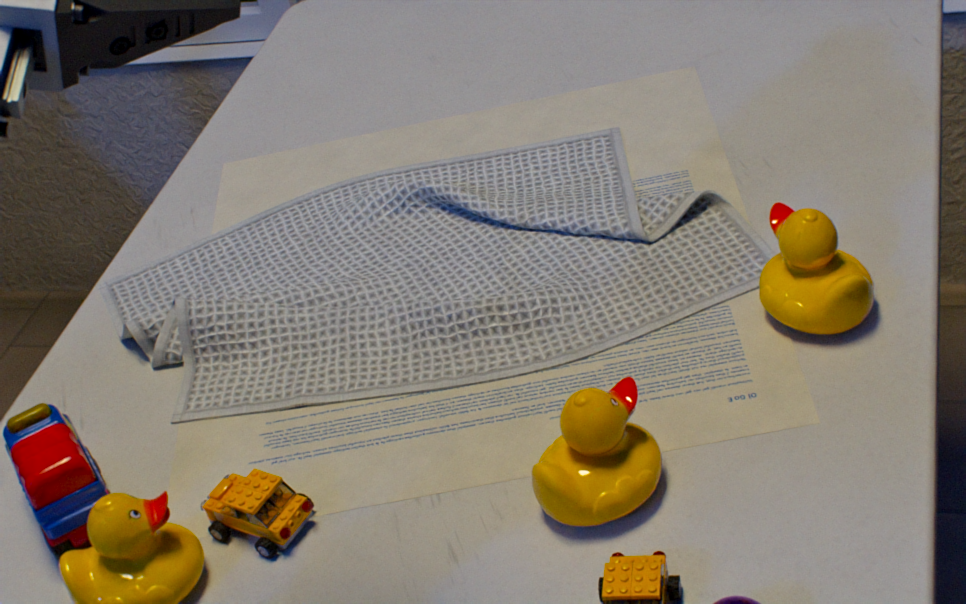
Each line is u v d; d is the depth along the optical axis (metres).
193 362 1.097
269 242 1.215
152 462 1.028
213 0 0.550
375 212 1.204
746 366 0.979
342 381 1.051
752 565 0.845
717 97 1.254
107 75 2.262
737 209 1.120
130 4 0.528
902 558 0.827
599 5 1.432
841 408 0.930
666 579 0.835
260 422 1.038
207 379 1.086
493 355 1.039
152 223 1.282
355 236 1.195
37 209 2.487
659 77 1.300
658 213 1.120
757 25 1.337
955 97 1.934
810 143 1.171
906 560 0.826
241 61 2.182
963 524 1.777
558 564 0.876
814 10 1.337
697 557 0.859
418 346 1.058
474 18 1.466
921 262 1.027
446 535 0.914
